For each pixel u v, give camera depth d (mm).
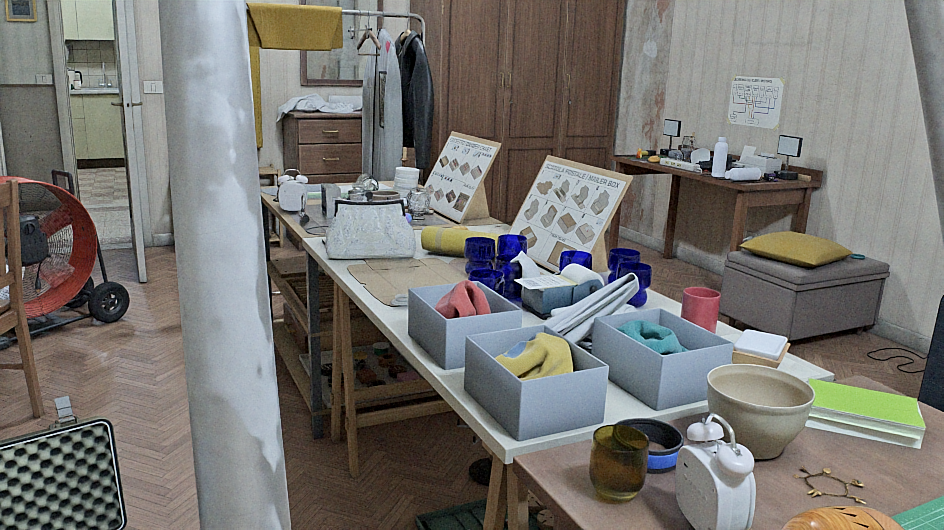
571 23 5248
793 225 4230
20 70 5680
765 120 4347
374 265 2048
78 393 2829
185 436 2547
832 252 3488
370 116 3801
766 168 4066
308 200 2946
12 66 5648
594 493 997
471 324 1377
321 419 2557
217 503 183
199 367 185
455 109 5041
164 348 3299
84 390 2856
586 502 976
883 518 702
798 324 3446
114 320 3589
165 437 2534
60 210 3439
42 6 5627
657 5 5131
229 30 193
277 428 193
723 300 3791
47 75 5766
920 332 3560
